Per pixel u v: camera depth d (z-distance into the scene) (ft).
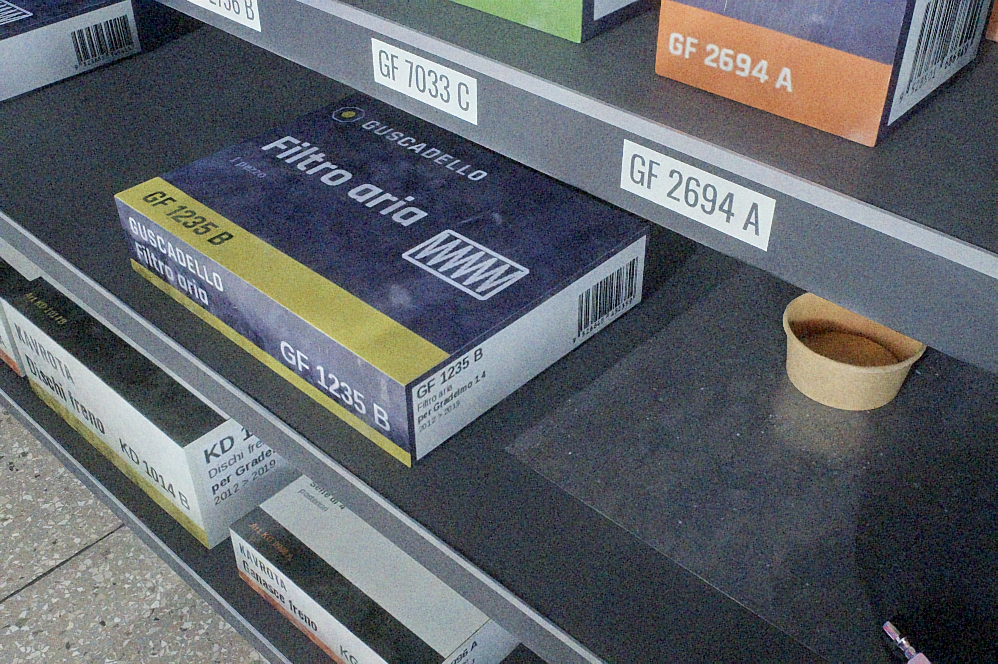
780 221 0.921
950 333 0.855
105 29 2.993
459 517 1.685
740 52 0.974
